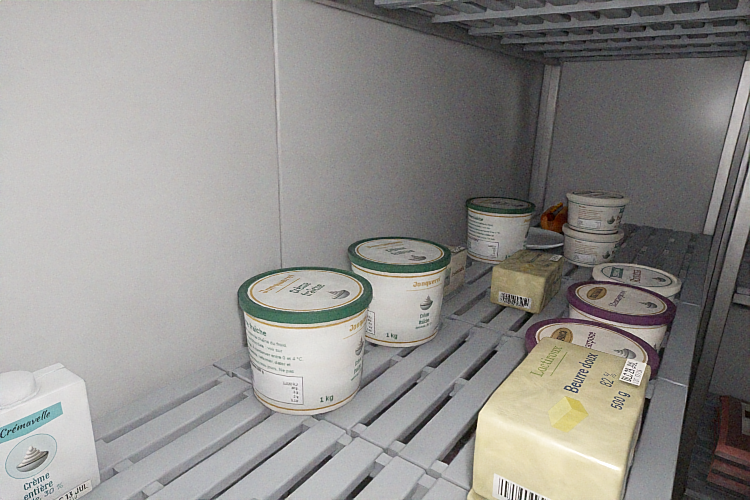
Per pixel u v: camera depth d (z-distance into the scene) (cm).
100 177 44.4
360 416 45.7
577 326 48.2
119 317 48.4
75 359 45.7
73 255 43.8
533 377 31.4
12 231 39.7
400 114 82.7
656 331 51.9
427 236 99.4
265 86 57.9
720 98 117.4
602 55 111.5
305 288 47.6
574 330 47.3
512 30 79.6
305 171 66.2
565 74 135.2
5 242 39.5
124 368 49.9
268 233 62.8
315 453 40.8
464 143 105.3
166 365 54.0
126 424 43.9
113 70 43.6
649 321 50.6
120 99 44.6
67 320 44.5
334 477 38.2
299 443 41.9
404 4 61.6
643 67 124.6
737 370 128.2
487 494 28.7
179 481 37.5
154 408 46.1
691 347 61.5
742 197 80.4
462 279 79.7
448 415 46.3
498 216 88.3
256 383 46.8
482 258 92.2
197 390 49.7
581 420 27.2
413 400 48.5
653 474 39.8
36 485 33.0
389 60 77.2
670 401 49.8
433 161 95.4
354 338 45.5
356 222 78.2
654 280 65.8
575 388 30.2
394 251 60.5
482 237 91.0
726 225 117.0
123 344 49.3
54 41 39.6
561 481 25.6
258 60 56.3
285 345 42.9
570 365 33.0
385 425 44.6
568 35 88.6
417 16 70.2
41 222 41.3
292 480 38.4
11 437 31.2
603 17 72.0
